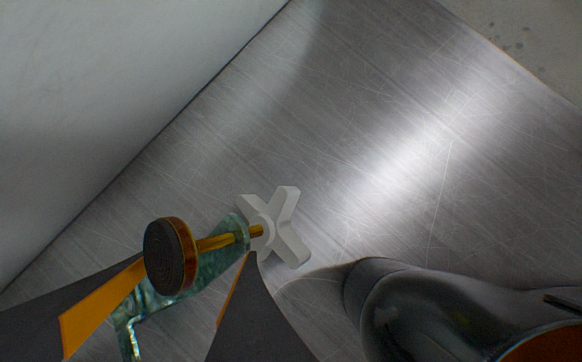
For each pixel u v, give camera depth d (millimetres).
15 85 102
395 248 190
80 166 160
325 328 182
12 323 79
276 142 200
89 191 184
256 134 201
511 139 202
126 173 196
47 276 185
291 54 210
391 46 211
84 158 158
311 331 182
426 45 212
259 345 70
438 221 193
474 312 90
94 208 192
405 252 190
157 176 196
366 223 192
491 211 194
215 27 169
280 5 212
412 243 191
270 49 210
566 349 176
